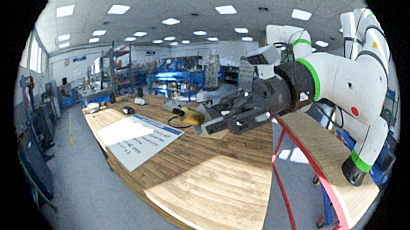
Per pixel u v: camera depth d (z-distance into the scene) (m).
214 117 0.213
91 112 0.698
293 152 1.580
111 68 1.622
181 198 0.252
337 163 0.251
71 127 1.804
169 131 0.556
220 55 8.101
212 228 0.179
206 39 7.478
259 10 2.489
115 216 0.599
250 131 0.581
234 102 0.225
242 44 7.100
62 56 2.264
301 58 0.171
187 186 0.290
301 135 0.475
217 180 0.314
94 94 1.440
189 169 0.351
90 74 2.723
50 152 0.779
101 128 0.522
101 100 1.654
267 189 0.270
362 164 0.113
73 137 1.482
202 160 0.393
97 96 1.526
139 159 0.363
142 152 0.400
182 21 3.963
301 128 0.542
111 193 0.823
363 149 0.125
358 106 0.076
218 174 0.336
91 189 0.744
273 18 2.784
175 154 0.413
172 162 0.374
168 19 3.580
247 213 0.210
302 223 0.533
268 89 0.178
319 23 1.752
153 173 0.319
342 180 0.173
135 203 0.816
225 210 0.223
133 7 2.075
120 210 0.684
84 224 0.308
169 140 0.488
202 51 8.603
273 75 0.187
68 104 3.137
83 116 2.493
